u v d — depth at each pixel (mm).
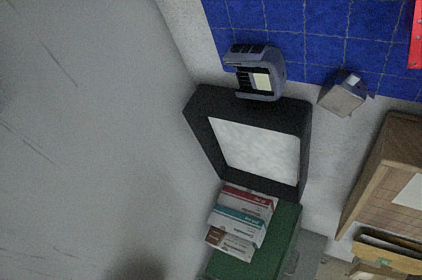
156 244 524
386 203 511
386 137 305
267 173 600
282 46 326
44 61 253
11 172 247
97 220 369
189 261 688
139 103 394
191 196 610
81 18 276
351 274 930
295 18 284
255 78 347
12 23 217
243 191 709
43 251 297
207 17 341
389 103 321
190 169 577
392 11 225
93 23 291
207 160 639
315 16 270
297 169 526
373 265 804
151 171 458
